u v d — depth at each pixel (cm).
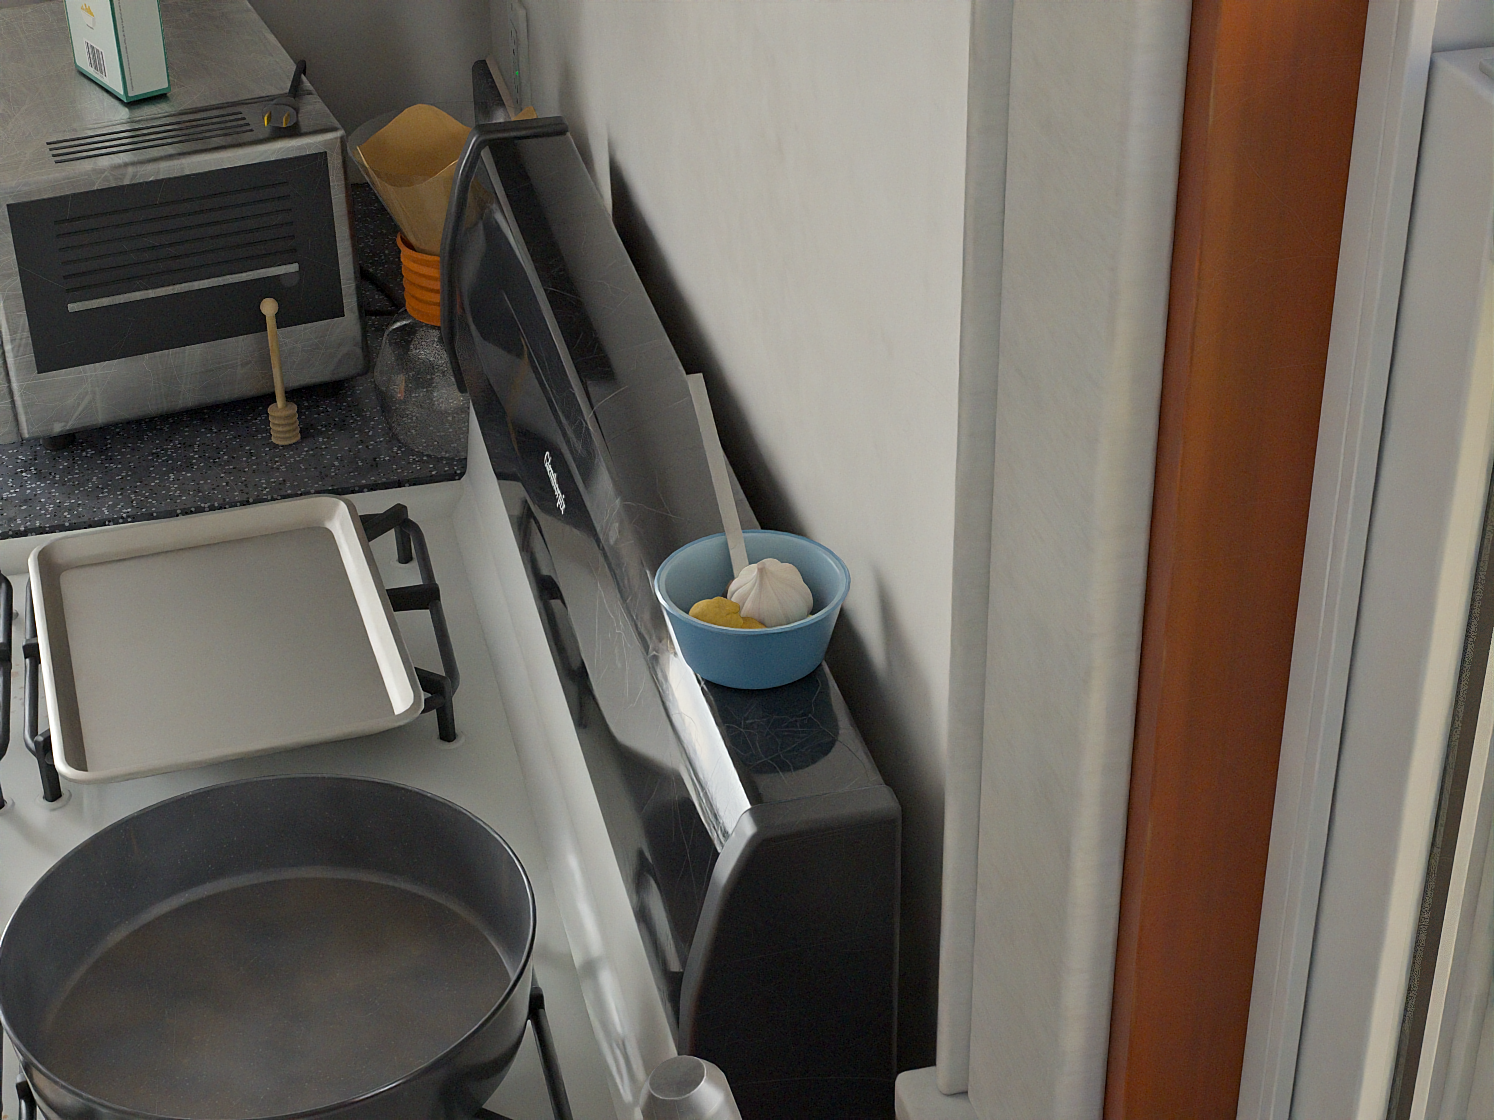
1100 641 73.7
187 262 169.6
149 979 121.0
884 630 105.5
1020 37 72.0
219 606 150.7
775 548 107.4
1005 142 74.8
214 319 172.4
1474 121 60.4
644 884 109.0
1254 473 70.0
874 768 98.9
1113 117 65.6
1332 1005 76.4
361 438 175.8
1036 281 73.6
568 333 132.8
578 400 127.2
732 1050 100.1
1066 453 73.1
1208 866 77.3
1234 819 76.6
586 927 129.8
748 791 97.8
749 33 115.0
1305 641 72.5
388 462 172.7
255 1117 112.7
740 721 101.8
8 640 149.9
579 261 140.6
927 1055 108.4
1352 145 65.2
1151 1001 79.8
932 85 87.7
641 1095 67.2
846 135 100.4
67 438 174.9
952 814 88.0
